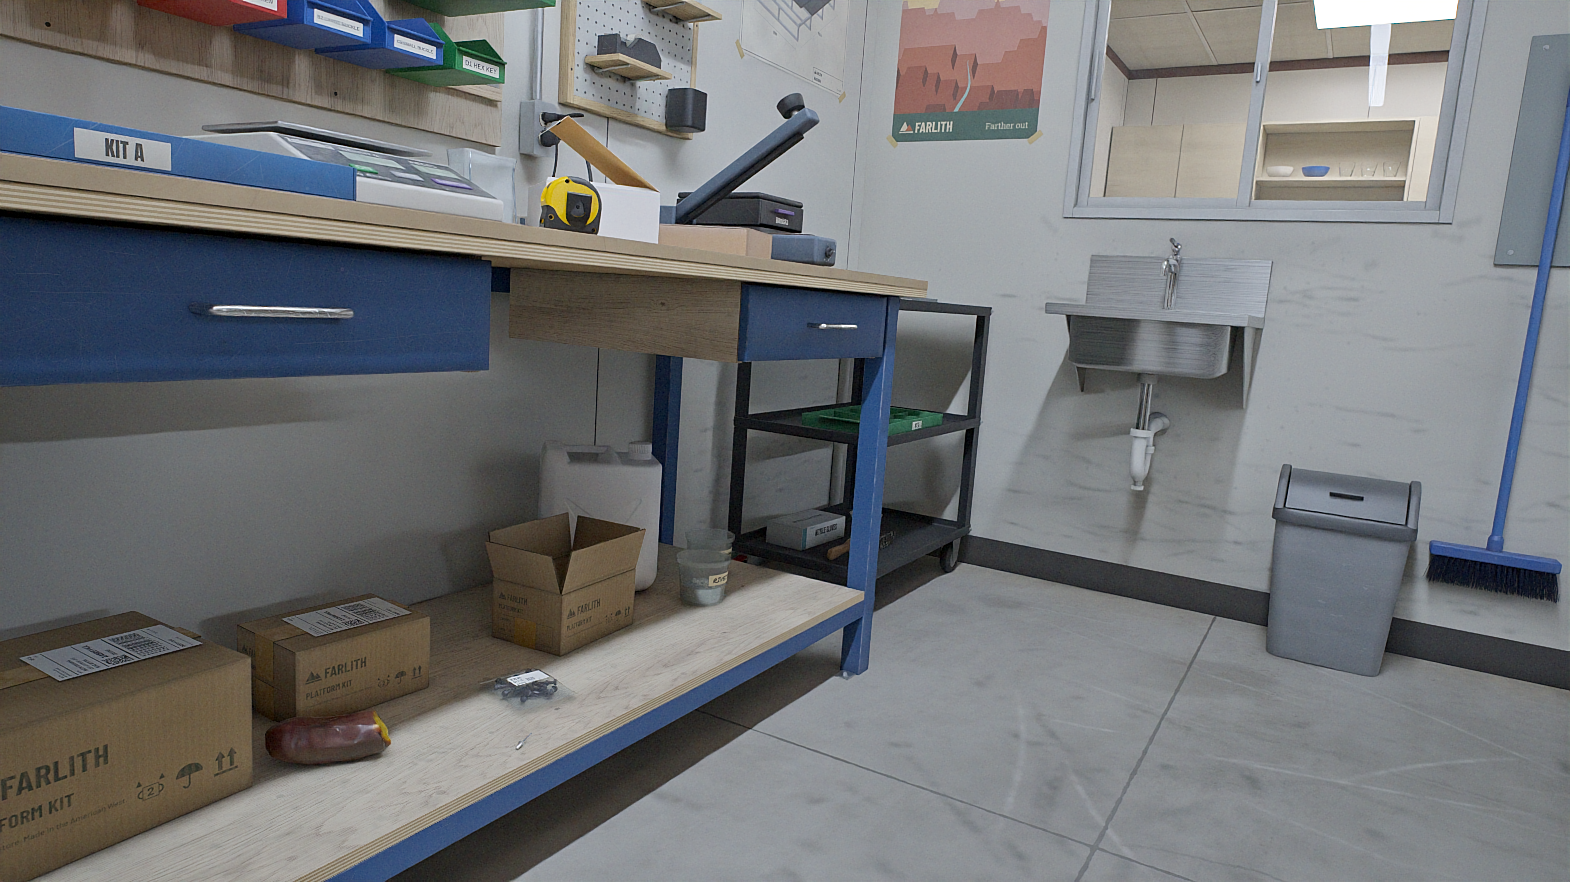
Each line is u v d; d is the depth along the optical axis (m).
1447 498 2.481
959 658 2.309
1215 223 2.710
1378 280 2.519
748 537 2.768
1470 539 2.463
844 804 1.597
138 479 1.415
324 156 1.101
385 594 1.815
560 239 1.128
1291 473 2.563
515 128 1.937
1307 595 2.420
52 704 0.982
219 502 1.522
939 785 1.683
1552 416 2.355
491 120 1.858
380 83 1.646
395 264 0.993
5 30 1.196
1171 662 2.384
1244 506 2.734
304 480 1.642
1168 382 2.811
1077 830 1.567
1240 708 2.123
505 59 1.892
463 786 1.194
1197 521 2.803
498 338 1.971
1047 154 2.937
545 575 1.610
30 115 0.701
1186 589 2.831
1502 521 2.386
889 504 3.321
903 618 2.578
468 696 1.452
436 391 1.855
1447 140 2.458
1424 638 2.531
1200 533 2.801
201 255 0.827
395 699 1.424
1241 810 1.670
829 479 3.337
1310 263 2.596
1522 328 2.370
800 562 2.540
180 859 1.010
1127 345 2.484
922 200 3.161
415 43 1.479
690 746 1.764
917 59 3.128
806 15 2.812
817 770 1.707
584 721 1.396
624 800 1.561
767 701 1.985
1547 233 2.297
